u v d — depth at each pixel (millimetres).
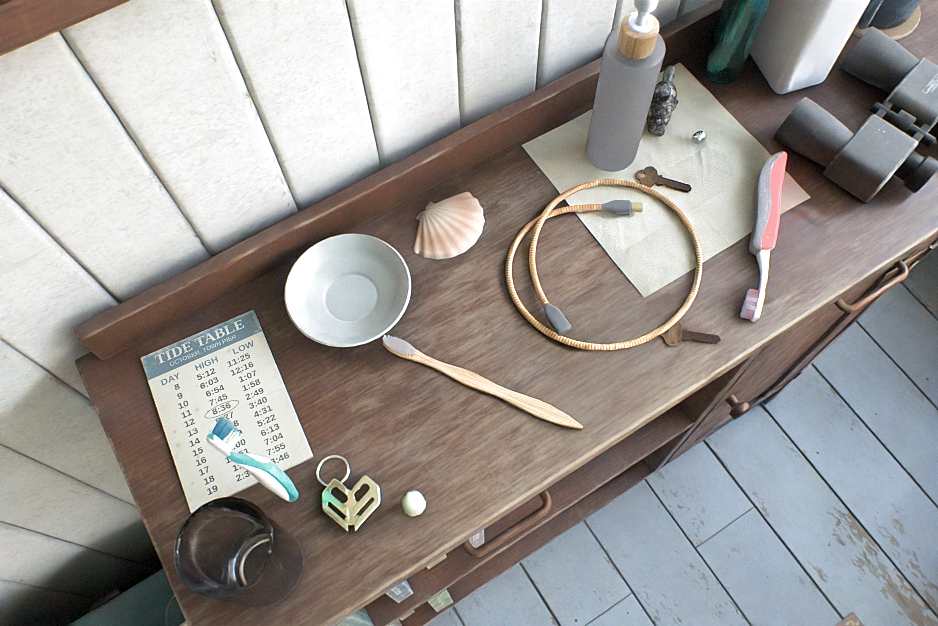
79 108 495
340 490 618
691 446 1401
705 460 1516
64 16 416
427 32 615
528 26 679
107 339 654
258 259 682
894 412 1550
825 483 1497
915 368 1589
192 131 561
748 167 748
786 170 747
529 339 676
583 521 1470
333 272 697
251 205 664
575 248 715
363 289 692
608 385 657
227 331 680
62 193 542
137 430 647
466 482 624
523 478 625
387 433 643
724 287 695
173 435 641
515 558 1346
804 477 1498
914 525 1456
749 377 1032
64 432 787
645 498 1486
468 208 728
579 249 714
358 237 694
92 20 451
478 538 994
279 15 523
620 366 664
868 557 1433
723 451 1522
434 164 716
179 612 977
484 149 744
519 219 729
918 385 1573
